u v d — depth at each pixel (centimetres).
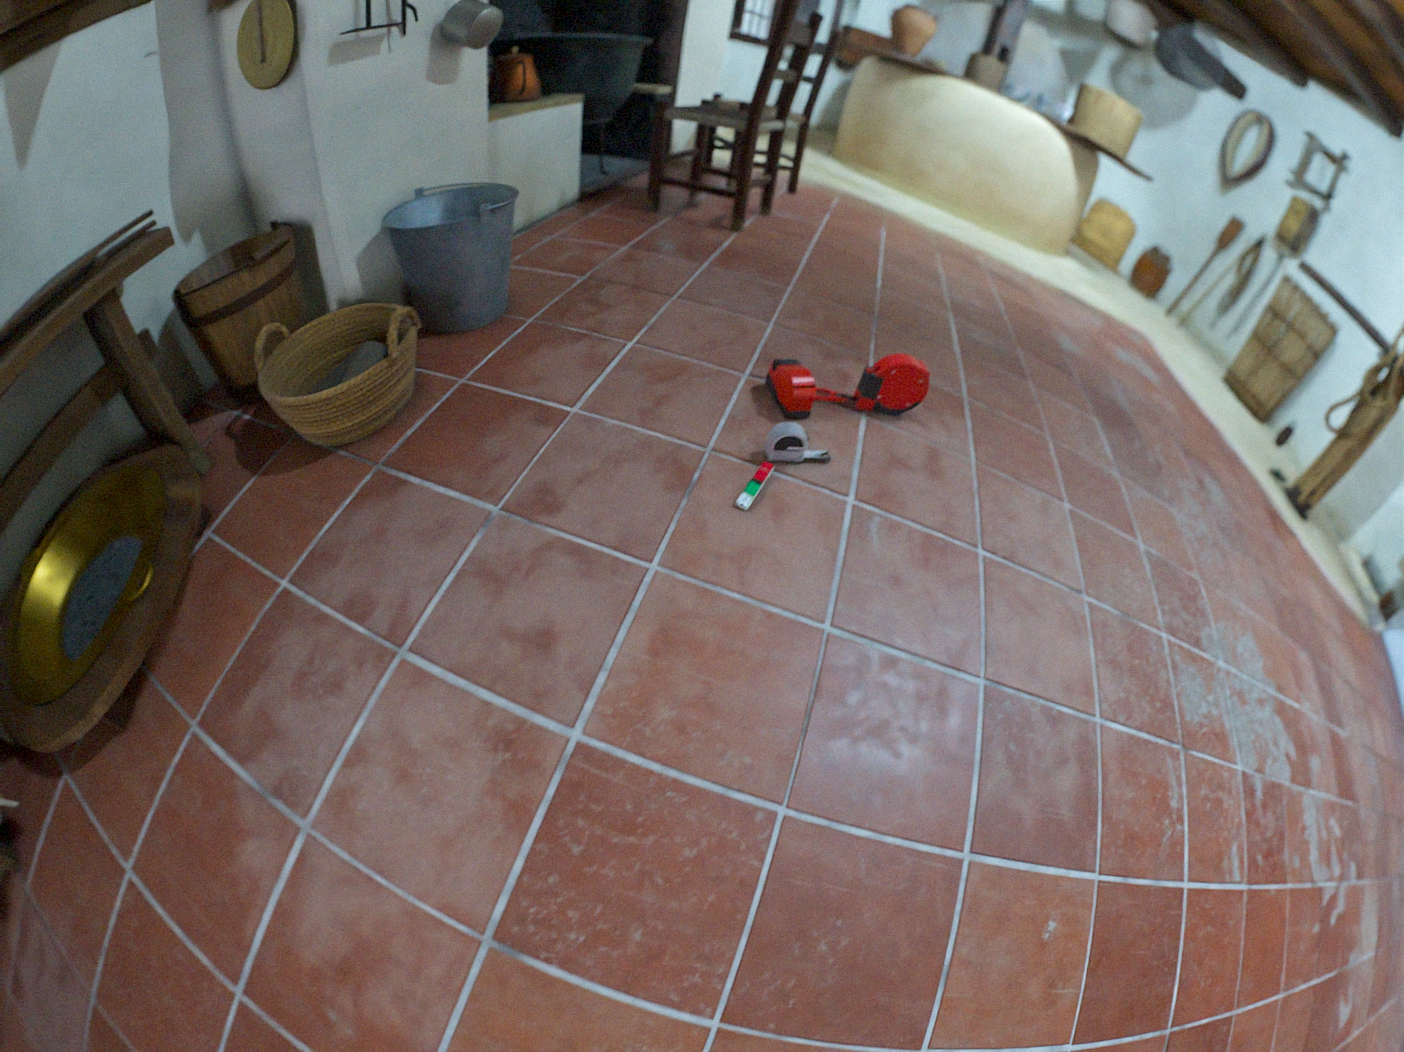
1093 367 143.9
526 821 48.3
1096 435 113.1
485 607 61.8
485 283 89.9
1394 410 68.8
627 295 111.7
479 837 46.4
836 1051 37.0
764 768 55.2
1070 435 109.1
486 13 58.7
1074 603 76.0
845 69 348.0
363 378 65.4
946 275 161.4
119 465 53.5
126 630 39.5
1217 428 155.3
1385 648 99.7
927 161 228.6
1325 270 124.1
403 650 56.9
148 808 35.8
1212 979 36.1
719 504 76.6
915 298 138.9
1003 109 181.9
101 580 47.6
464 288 87.4
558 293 109.5
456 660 57.2
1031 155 196.1
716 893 46.7
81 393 39.4
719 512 75.7
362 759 48.2
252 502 65.1
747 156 127.0
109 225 36.1
